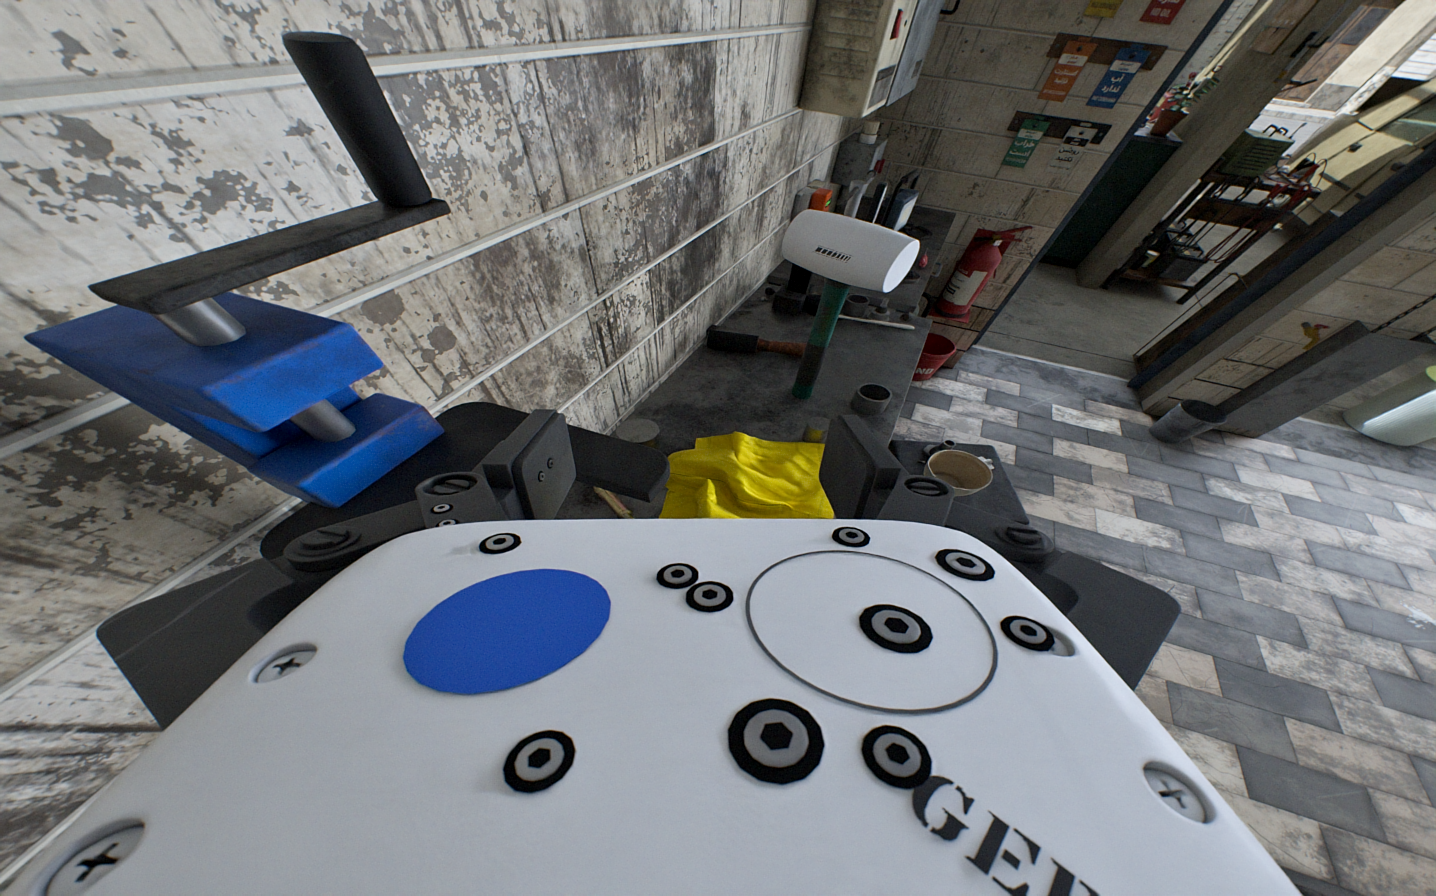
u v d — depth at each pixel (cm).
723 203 82.4
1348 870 108.2
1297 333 176.1
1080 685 5.1
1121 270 310.0
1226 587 160.0
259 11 23.6
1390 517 190.1
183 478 29.3
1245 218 266.0
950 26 136.4
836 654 5.1
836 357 97.3
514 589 5.8
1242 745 125.2
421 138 33.1
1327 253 167.5
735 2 59.3
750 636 5.2
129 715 32.6
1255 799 116.7
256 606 7.3
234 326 17.7
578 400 67.8
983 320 211.6
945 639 5.4
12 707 26.8
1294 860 108.7
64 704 29.0
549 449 12.2
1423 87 373.9
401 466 26.2
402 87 30.6
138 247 23.4
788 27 75.1
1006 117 149.7
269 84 25.0
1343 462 212.4
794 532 7.5
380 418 24.8
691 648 5.0
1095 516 177.7
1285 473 203.9
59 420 23.6
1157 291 328.3
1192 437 216.2
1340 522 185.9
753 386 88.3
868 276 57.7
